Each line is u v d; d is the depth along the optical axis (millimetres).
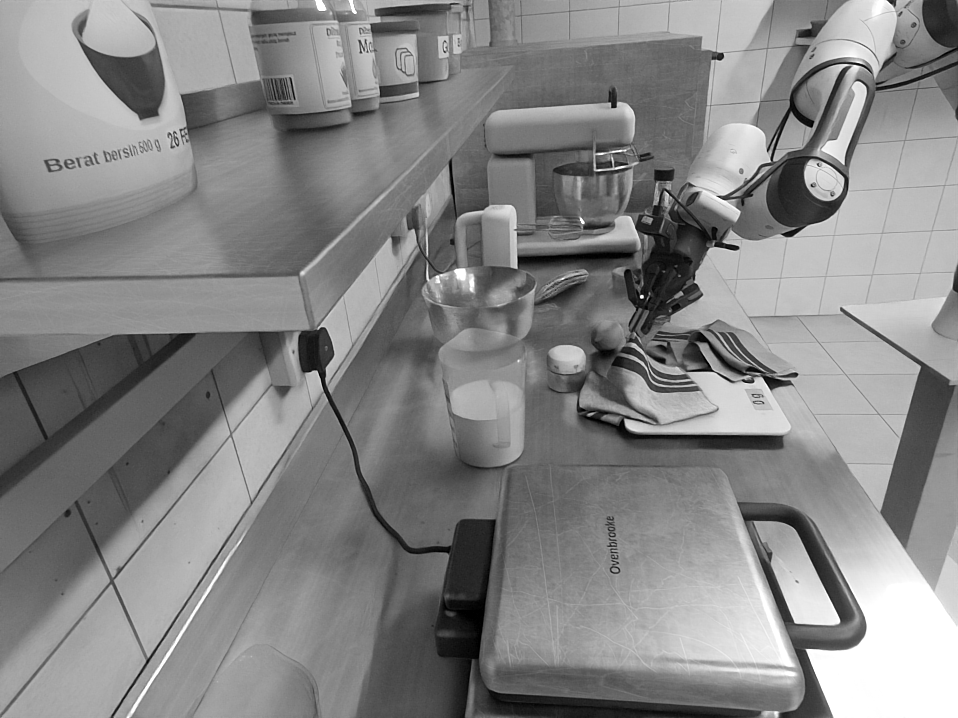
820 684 557
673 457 849
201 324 218
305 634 638
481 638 504
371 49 612
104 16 267
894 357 2717
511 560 555
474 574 564
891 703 540
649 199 2009
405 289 1346
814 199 858
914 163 2781
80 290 217
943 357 1202
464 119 563
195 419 616
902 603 625
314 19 498
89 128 257
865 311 1400
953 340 1257
